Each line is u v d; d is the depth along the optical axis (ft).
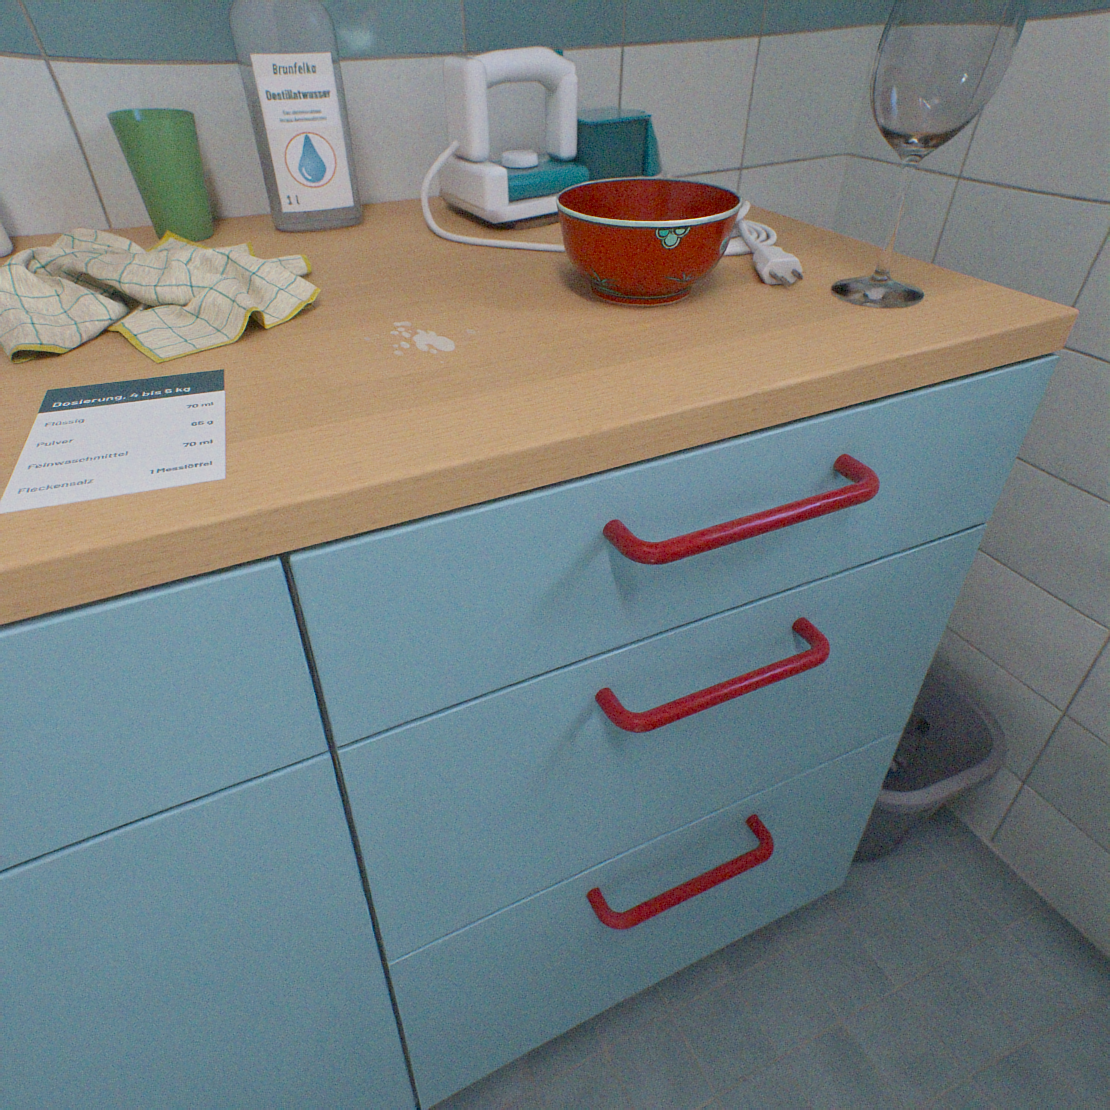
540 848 2.229
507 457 1.437
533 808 2.105
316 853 1.812
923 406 1.882
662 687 2.062
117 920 1.649
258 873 1.762
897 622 2.407
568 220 1.932
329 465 1.389
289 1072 2.277
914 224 3.547
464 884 2.156
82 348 1.825
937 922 3.778
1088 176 2.897
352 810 1.787
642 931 2.830
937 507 2.150
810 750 2.631
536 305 2.053
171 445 1.447
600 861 2.422
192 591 1.306
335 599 1.441
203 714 1.455
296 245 2.506
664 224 1.813
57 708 1.319
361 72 2.732
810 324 1.909
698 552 1.595
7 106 2.419
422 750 1.779
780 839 2.920
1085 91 2.865
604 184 2.174
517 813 2.085
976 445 2.066
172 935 1.748
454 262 2.360
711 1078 3.265
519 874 2.255
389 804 1.831
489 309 2.032
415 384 1.664
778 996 3.511
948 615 2.522
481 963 2.437
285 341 1.859
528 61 2.526
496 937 2.392
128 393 1.627
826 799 2.902
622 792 2.261
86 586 1.228
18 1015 1.672
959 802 4.213
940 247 3.459
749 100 3.412
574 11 2.921
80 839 1.491
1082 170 2.909
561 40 2.954
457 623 1.609
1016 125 3.069
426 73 2.818
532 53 2.532
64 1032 1.762
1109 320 2.936
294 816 1.712
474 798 1.965
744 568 1.932
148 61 2.488
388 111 2.830
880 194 3.669
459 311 2.022
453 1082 2.805
